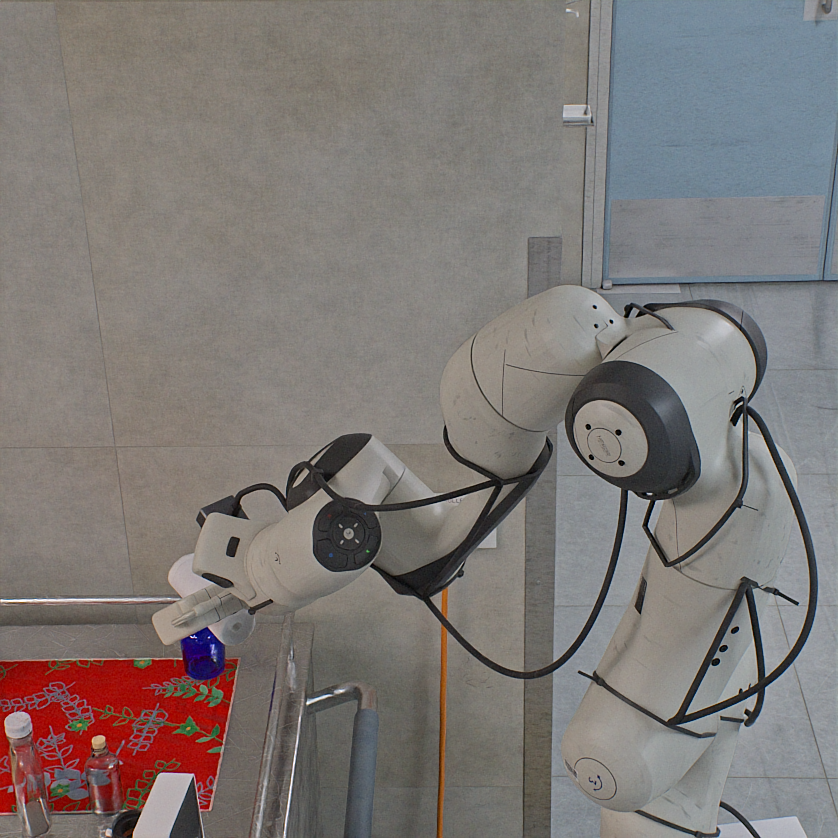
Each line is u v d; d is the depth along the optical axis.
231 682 2.239
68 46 2.052
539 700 2.522
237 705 2.199
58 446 2.325
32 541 2.402
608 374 1.359
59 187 2.140
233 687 2.230
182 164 2.121
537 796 2.612
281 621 2.463
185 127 2.098
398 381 2.265
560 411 1.478
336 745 2.574
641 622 1.496
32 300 2.218
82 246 2.179
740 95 5.287
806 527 1.366
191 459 2.331
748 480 1.391
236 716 2.180
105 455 2.331
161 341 2.243
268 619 2.461
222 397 2.282
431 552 1.671
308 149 2.108
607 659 1.532
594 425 1.357
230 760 2.107
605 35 5.184
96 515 2.379
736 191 5.440
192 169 2.124
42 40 2.049
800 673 3.809
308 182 2.129
